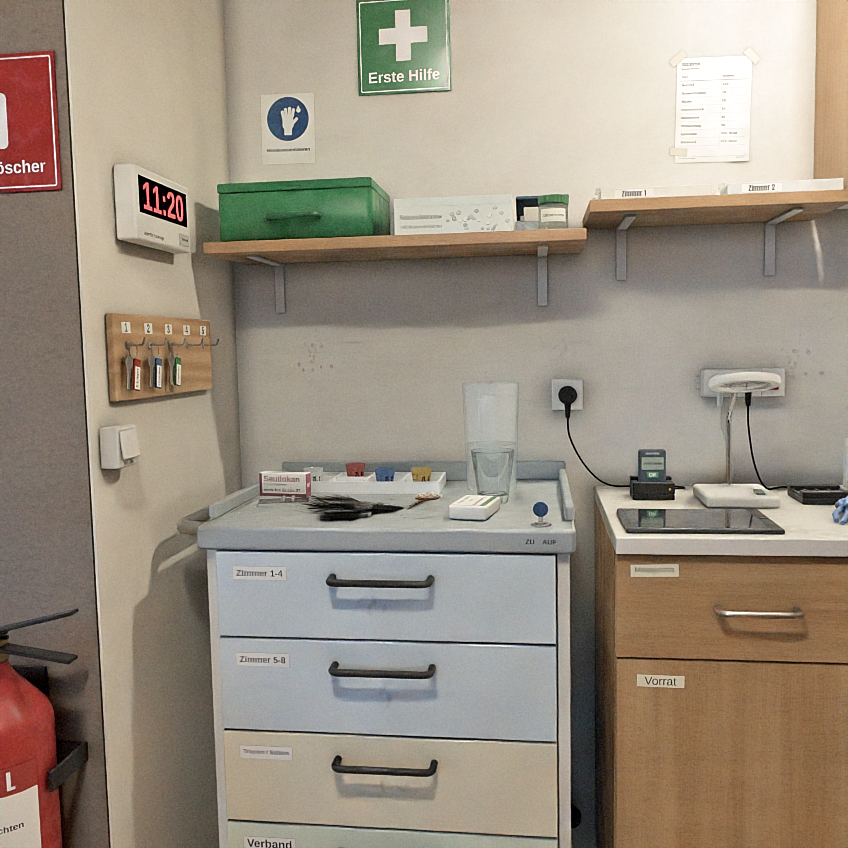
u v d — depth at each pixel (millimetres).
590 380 1819
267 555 1382
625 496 1696
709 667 1356
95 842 1345
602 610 1634
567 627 1347
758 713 1352
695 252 1767
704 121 1740
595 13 1751
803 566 1323
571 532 1314
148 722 1467
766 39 1713
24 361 1288
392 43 1807
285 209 1648
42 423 1293
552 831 1361
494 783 1366
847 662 1327
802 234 1737
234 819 1433
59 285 1270
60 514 1302
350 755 1394
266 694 1404
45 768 1237
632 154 1766
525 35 1773
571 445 1836
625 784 1390
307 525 1383
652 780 1384
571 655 1877
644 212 1574
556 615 1408
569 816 1374
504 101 1791
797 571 1324
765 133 1729
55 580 1313
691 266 1771
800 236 1738
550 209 1605
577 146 1779
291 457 1921
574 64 1765
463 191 1818
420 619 1358
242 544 1384
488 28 1782
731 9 1716
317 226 1642
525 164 1796
